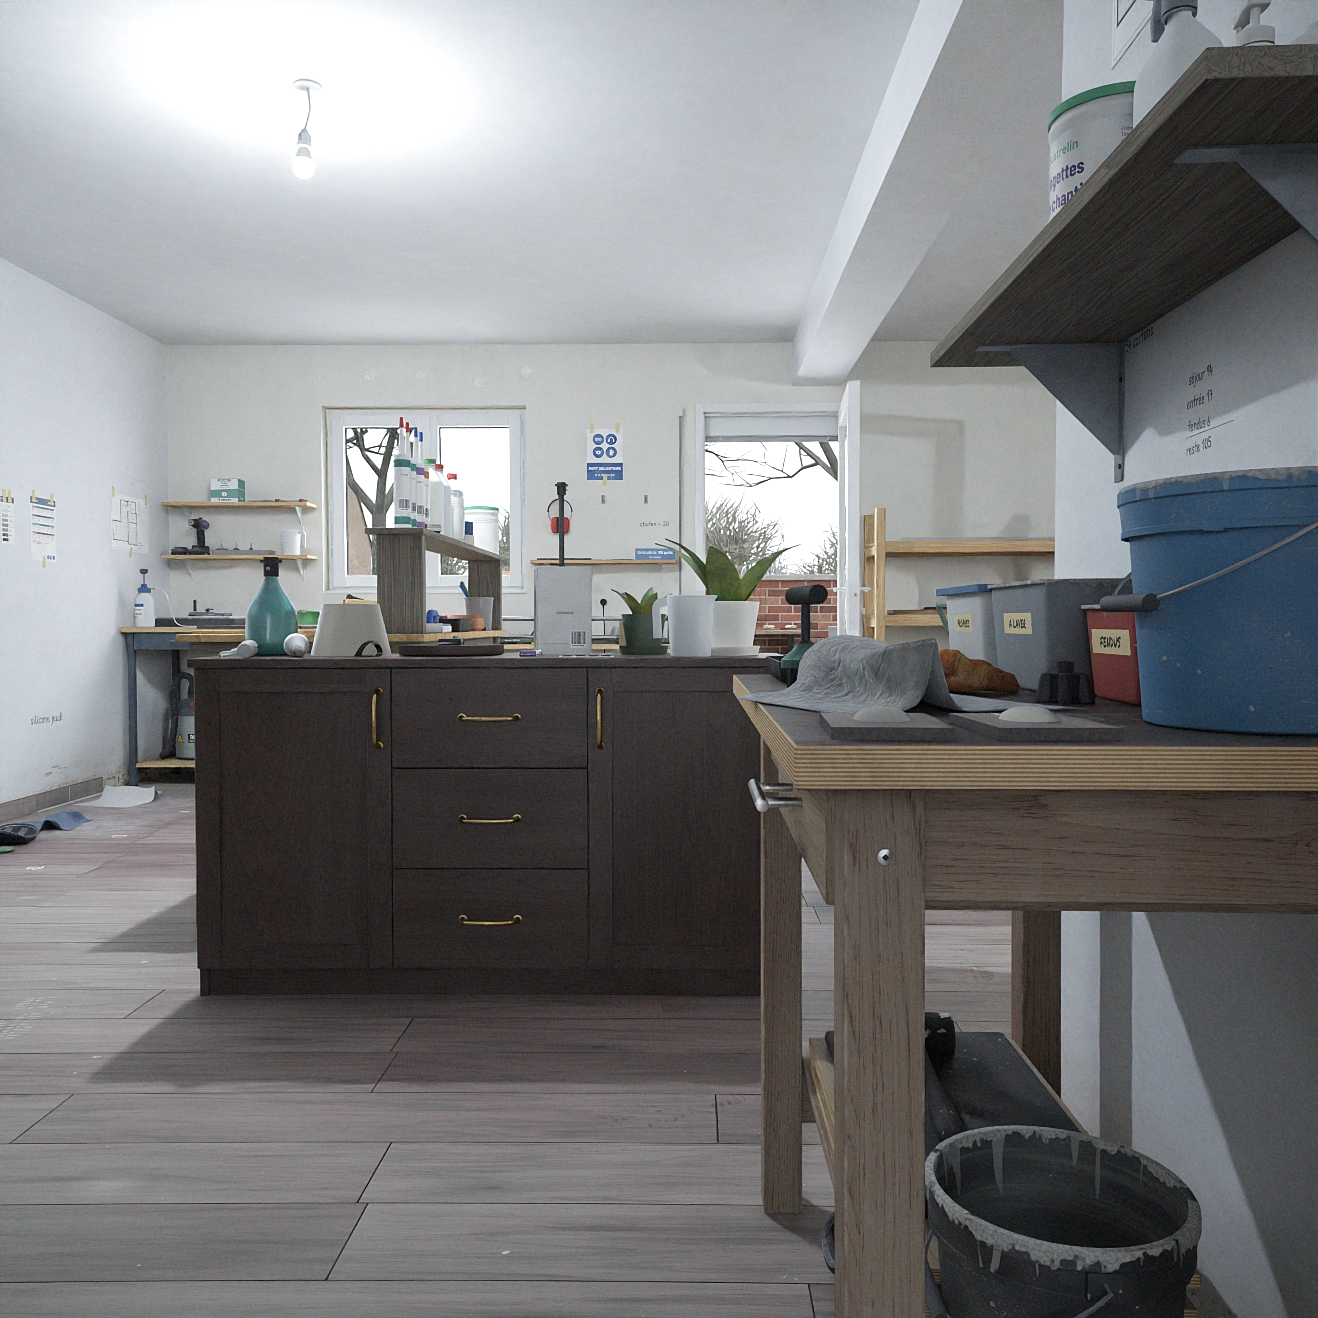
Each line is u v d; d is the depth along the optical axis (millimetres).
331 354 6711
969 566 6670
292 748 2695
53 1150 1948
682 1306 1494
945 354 1663
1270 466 1205
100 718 5984
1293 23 1172
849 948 823
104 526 6028
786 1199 1722
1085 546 1756
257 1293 1530
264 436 6734
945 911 3499
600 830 2678
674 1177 1833
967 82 2941
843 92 3536
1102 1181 1054
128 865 4202
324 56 3317
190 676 6434
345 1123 2036
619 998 2695
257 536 6752
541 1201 1760
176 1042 2434
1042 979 1704
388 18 3110
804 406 6661
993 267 5275
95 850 4483
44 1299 1526
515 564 6791
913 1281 829
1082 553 1769
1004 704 1112
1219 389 1320
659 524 6701
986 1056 1577
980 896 832
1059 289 1343
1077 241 1175
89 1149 1950
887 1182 827
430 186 4284
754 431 6777
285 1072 2267
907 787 768
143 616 6192
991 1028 2500
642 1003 2659
